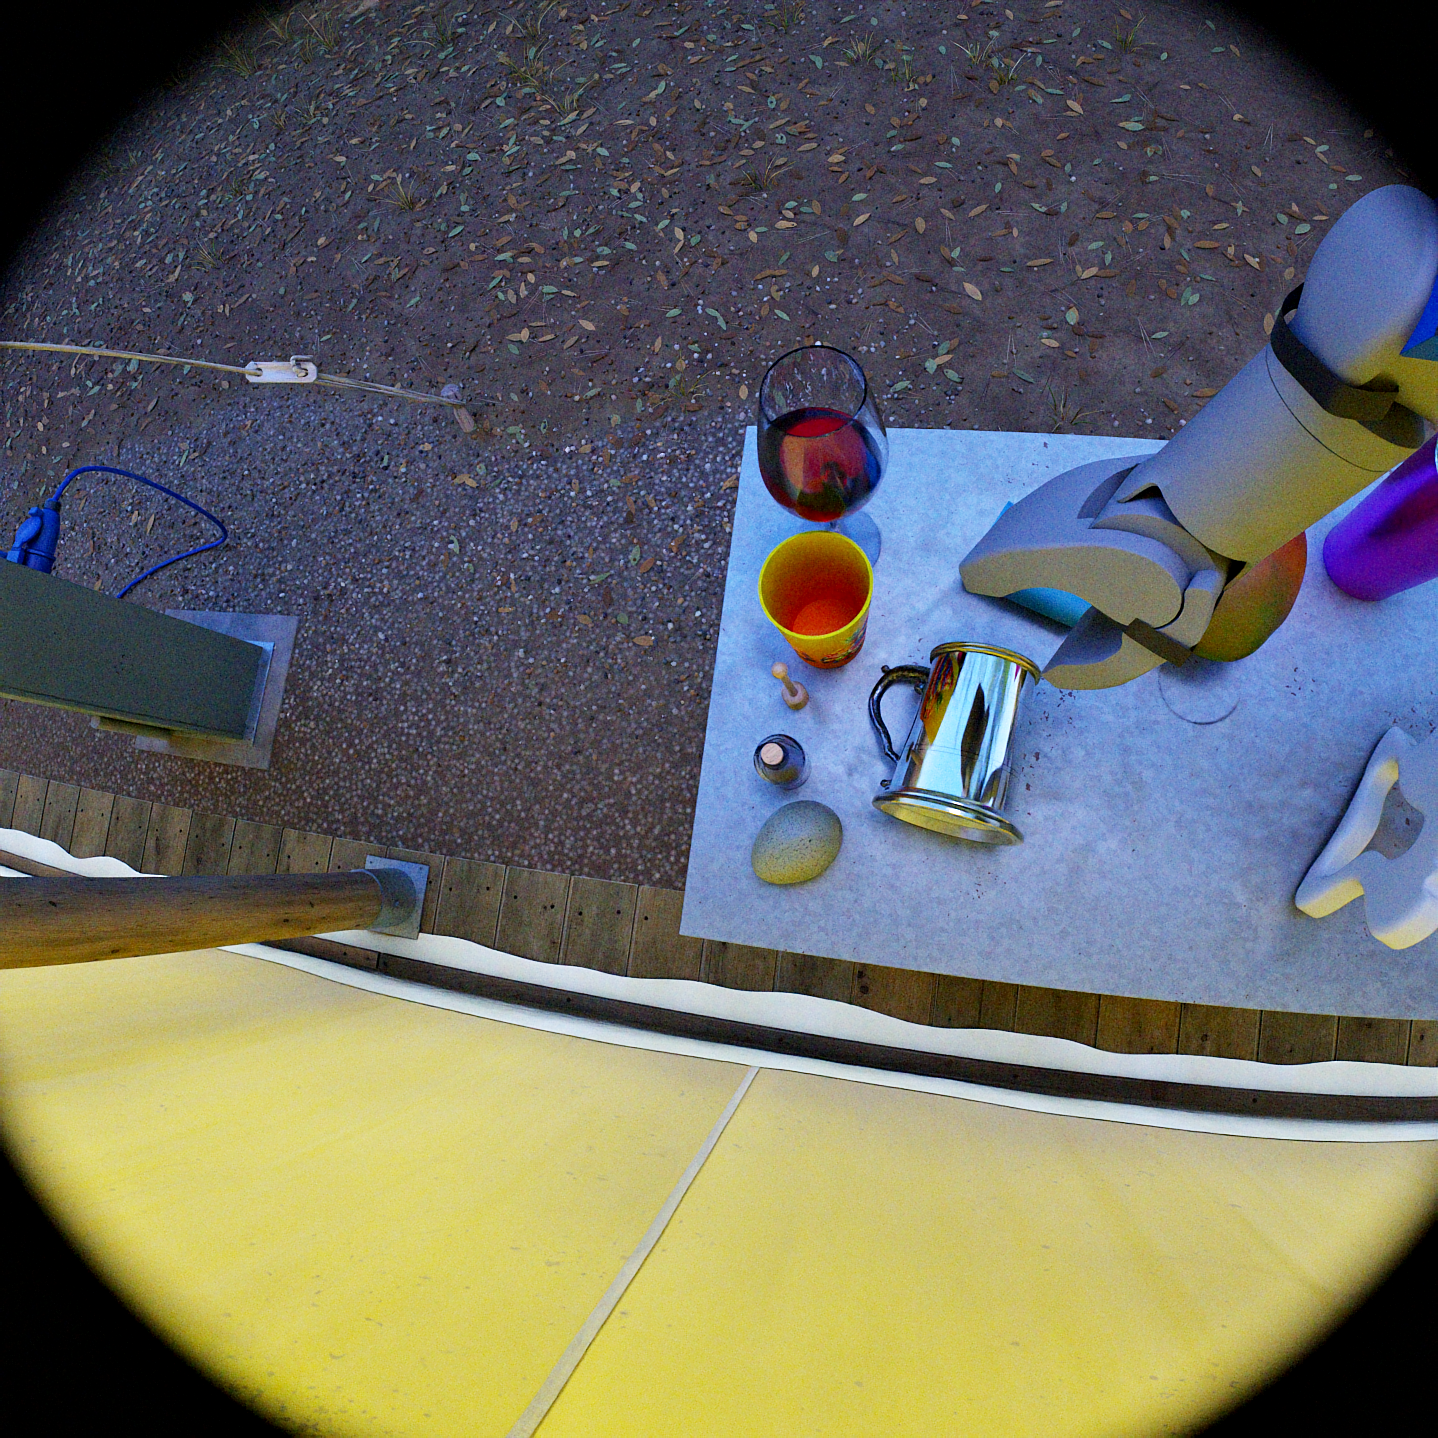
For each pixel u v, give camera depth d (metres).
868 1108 1.074
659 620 1.495
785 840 0.558
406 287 1.795
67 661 1.203
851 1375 0.489
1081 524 0.337
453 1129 0.838
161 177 2.149
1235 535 0.283
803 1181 0.813
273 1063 0.934
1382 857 0.452
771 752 0.529
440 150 1.872
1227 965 0.537
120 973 1.144
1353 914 0.524
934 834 0.595
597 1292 0.562
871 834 0.604
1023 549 0.350
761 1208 0.739
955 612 0.624
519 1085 1.013
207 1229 0.537
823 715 0.629
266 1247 0.536
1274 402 0.243
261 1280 0.491
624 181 1.731
